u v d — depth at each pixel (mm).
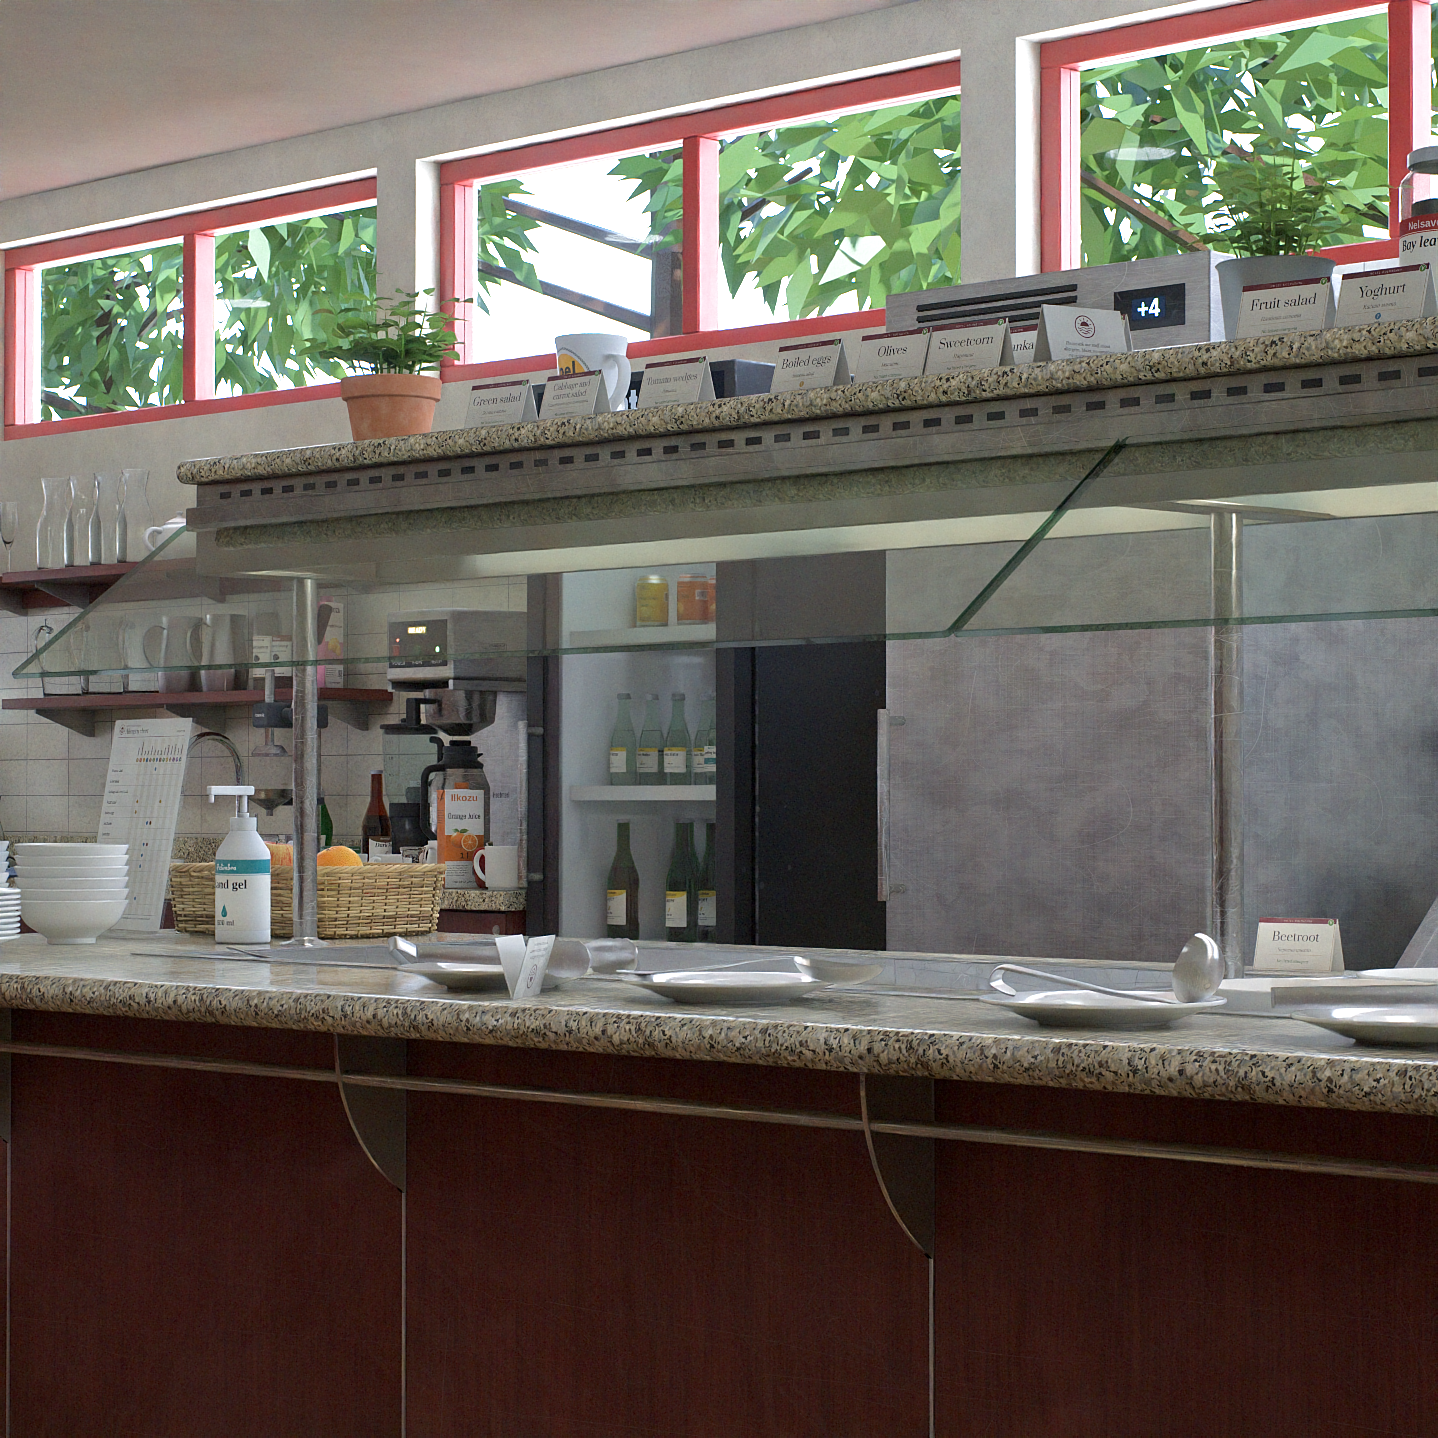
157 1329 3855
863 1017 2957
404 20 7366
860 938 6856
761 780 6657
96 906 4427
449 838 7225
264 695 8335
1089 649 5777
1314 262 3397
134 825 4733
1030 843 5862
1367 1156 2723
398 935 4697
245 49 7651
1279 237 3381
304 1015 3345
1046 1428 2950
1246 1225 2805
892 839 6085
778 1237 3177
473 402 3999
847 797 6835
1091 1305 2917
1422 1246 2686
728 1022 2947
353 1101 3507
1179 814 5639
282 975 3663
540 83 8015
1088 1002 2962
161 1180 3854
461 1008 3189
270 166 8737
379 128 8432
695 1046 2964
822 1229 3138
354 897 4617
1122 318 3418
